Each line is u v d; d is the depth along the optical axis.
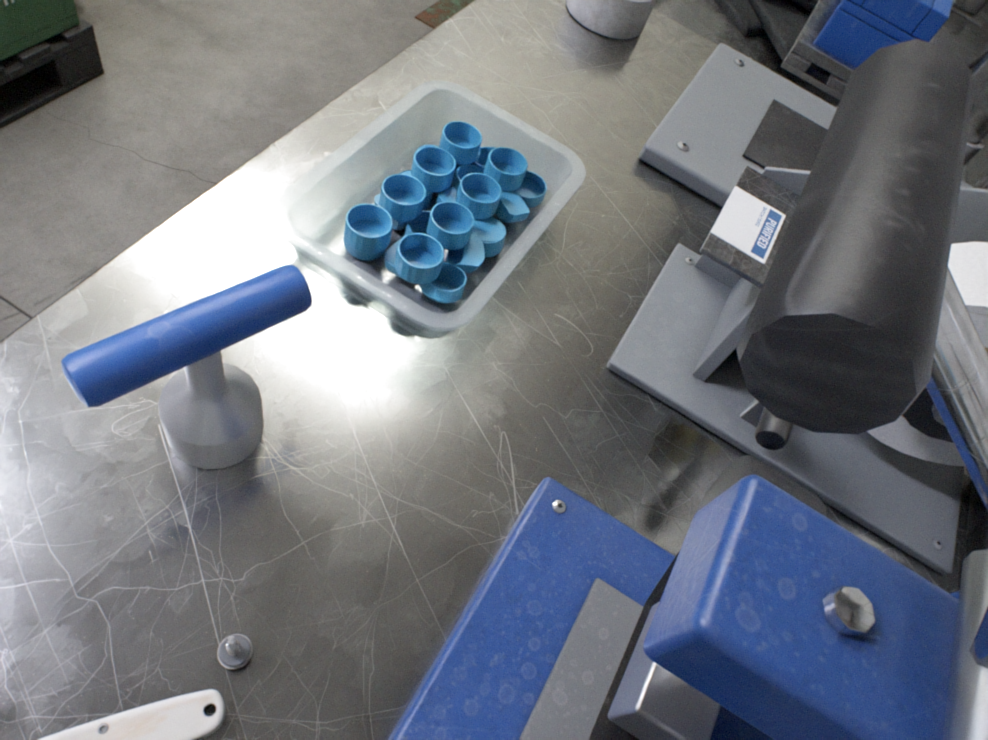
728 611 0.188
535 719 0.313
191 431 0.343
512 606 0.342
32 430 0.358
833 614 0.192
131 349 0.280
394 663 0.343
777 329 0.087
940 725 0.186
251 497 0.369
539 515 0.372
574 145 0.600
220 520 0.358
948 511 0.476
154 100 1.676
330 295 0.451
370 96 0.566
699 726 0.259
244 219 0.466
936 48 0.126
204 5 1.916
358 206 0.447
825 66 0.836
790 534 0.207
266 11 1.970
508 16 0.684
